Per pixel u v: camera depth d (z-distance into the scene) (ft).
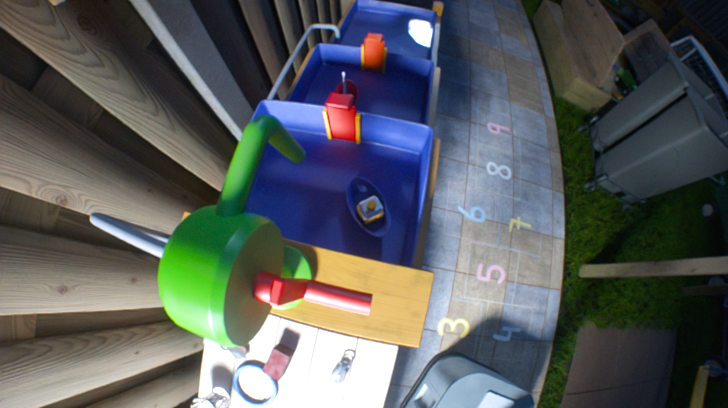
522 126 4.453
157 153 1.413
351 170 1.759
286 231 1.646
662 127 2.131
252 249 0.532
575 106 4.584
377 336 1.029
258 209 1.680
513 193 4.082
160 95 1.192
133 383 1.256
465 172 4.147
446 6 5.497
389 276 1.094
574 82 4.020
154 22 0.869
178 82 1.390
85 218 0.902
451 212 3.968
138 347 1.284
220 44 1.555
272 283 0.571
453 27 5.209
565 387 3.195
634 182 3.113
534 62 5.043
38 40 0.363
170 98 1.288
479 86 4.673
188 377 1.924
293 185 1.726
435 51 2.590
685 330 3.268
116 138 1.023
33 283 0.540
